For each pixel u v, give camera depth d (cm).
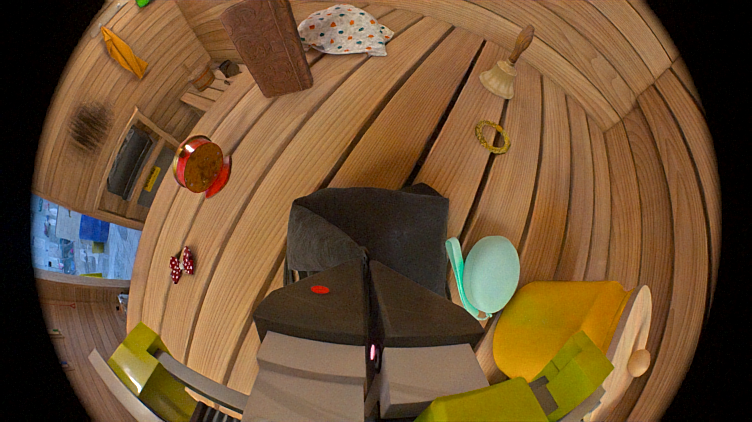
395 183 25.3
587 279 21.9
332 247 12.7
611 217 24.9
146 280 22.0
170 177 26.2
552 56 26.4
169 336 19.6
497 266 17.6
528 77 31.8
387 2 37.2
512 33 28.7
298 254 16.4
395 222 22.1
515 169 26.0
